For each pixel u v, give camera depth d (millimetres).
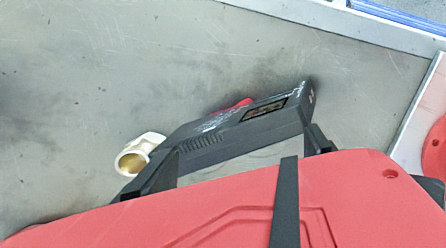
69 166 213
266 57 233
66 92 204
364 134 267
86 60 203
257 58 231
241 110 204
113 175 222
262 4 225
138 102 216
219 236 52
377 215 58
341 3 605
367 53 253
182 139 179
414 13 1186
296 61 239
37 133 204
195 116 228
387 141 275
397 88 267
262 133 184
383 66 259
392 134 274
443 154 254
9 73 194
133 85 214
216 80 227
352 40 248
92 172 218
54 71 200
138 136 221
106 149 217
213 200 61
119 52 207
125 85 212
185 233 51
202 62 222
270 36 231
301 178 71
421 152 269
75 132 210
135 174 205
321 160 82
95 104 210
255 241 50
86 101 208
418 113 262
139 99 216
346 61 250
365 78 257
